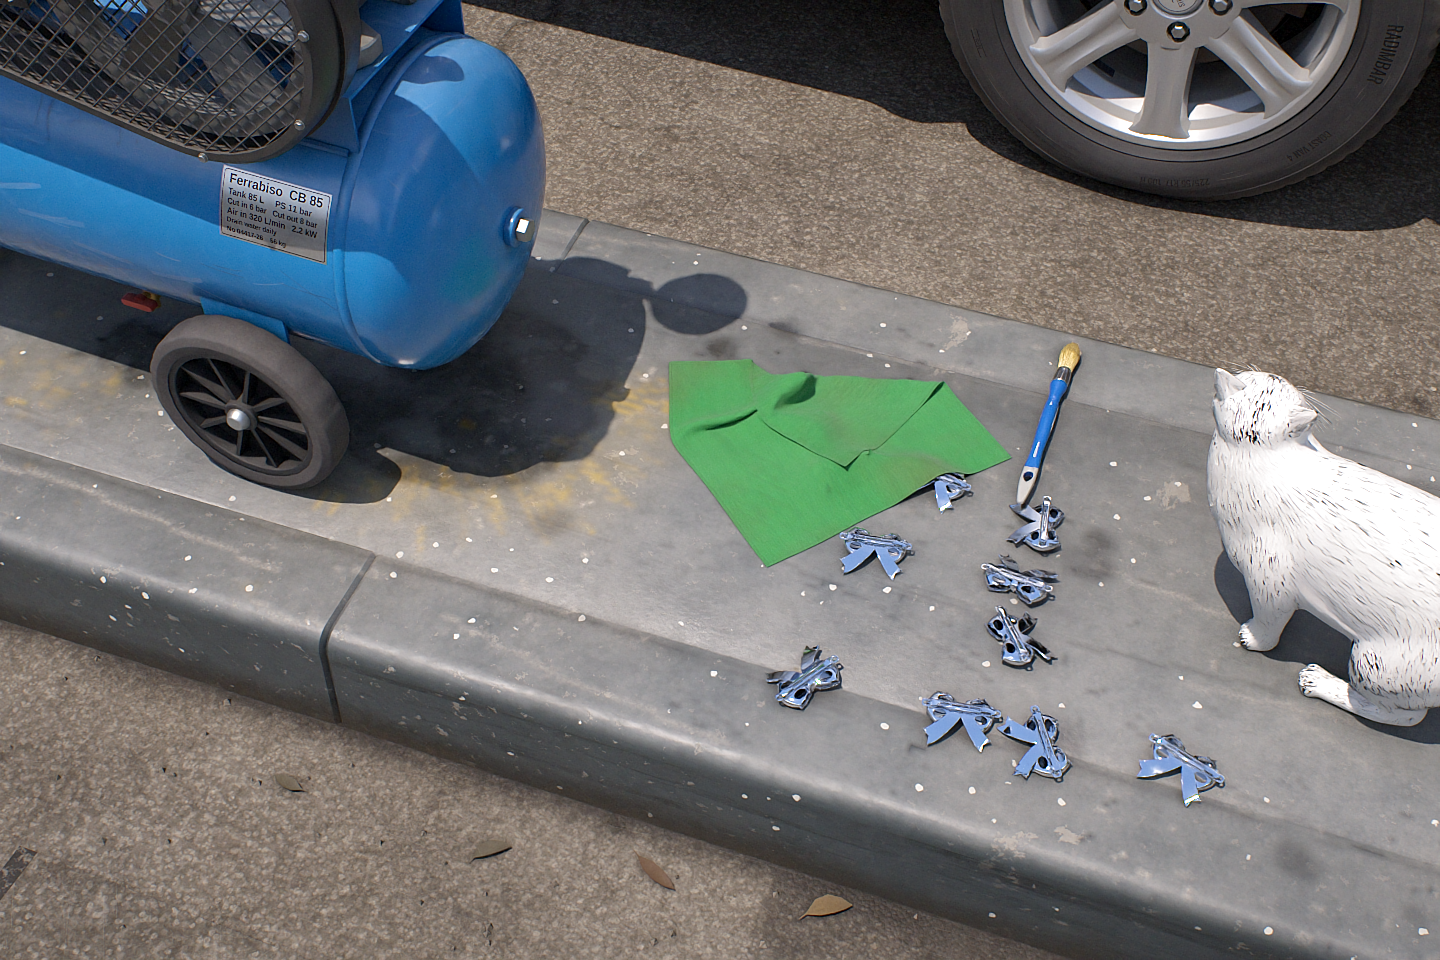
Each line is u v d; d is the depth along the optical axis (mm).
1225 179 2376
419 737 1799
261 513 1845
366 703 1788
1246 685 1707
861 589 1784
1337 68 2209
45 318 2050
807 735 1662
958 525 1846
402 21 1618
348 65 1448
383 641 1733
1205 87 2403
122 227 1690
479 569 1796
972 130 2578
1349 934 1528
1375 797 1622
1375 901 1550
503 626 1748
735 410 1951
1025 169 2515
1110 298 2323
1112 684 1706
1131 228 2425
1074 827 1597
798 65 2688
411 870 1721
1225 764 1644
